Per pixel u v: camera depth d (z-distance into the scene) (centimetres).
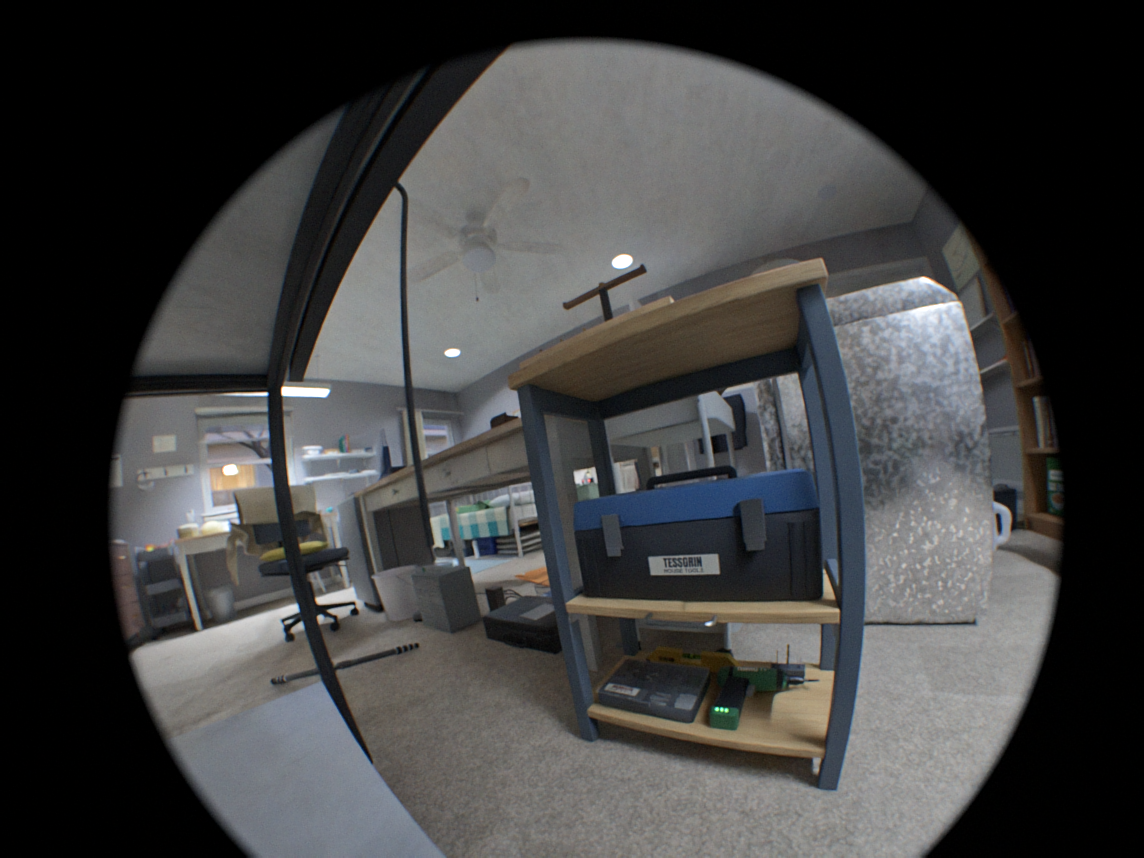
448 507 220.4
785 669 56.1
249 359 39.5
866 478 71.7
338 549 163.3
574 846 36.7
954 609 58.1
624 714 56.7
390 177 19.3
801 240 198.4
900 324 57.3
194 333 27.0
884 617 74.0
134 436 144.5
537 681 88.7
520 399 56.3
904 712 42.8
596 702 62.0
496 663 102.8
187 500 188.9
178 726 54.2
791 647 79.1
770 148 114.3
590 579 57.4
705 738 46.4
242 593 227.2
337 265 27.8
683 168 136.6
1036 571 60.1
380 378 356.7
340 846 18.8
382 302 218.3
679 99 89.9
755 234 197.3
